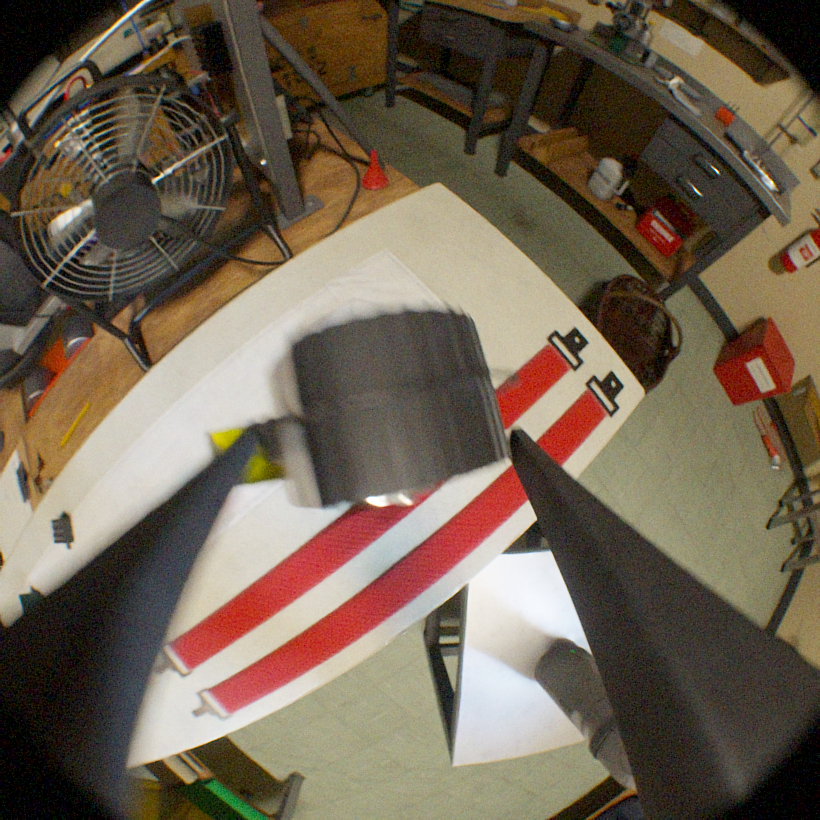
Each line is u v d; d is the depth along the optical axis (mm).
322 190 624
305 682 315
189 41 251
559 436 407
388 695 921
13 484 407
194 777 458
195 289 551
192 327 533
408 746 862
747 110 493
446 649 860
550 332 441
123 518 338
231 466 74
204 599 328
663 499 1151
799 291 806
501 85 1406
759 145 560
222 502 68
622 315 1286
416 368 76
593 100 1092
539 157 1256
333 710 887
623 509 1131
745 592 1059
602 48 603
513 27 749
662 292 1179
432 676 707
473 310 439
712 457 1213
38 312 344
